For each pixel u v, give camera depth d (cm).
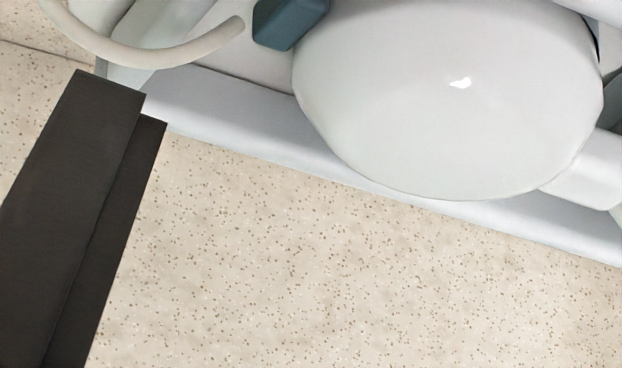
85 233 8.0
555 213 38.3
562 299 50.1
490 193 32.0
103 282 7.9
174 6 30.0
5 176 42.3
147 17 31.1
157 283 43.1
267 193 46.4
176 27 30.4
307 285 45.5
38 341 7.0
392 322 46.4
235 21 30.2
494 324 48.3
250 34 33.6
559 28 29.8
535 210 37.9
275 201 46.4
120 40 32.3
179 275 43.6
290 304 44.9
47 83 44.4
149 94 33.2
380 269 47.1
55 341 7.2
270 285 44.9
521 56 29.1
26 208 8.0
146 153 9.5
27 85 44.1
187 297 43.4
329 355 44.8
